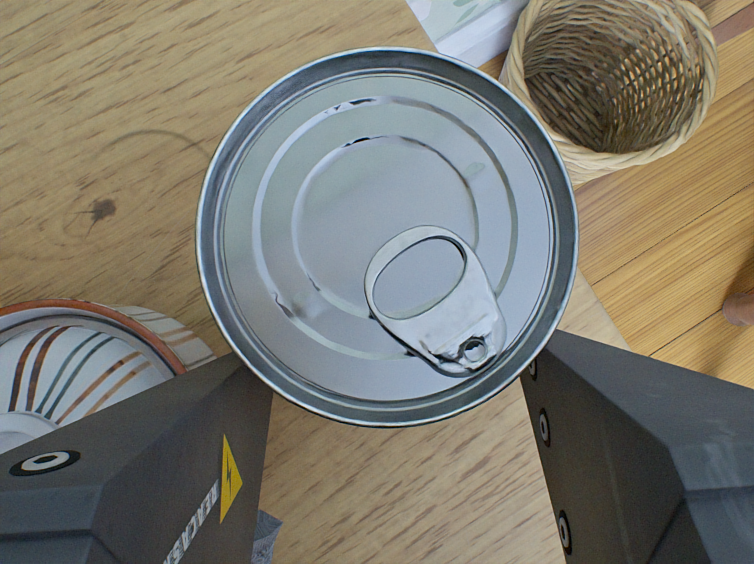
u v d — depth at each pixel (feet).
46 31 0.724
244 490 0.415
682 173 3.199
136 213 0.713
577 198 3.183
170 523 0.289
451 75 0.409
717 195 3.195
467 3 2.455
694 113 2.291
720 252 3.177
